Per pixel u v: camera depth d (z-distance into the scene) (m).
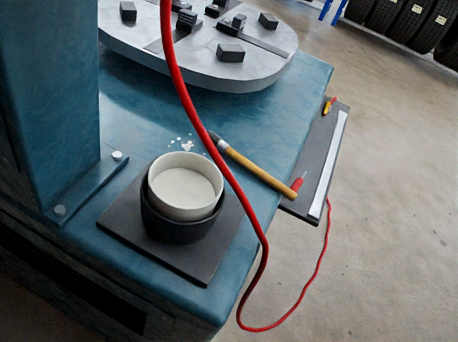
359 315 1.156
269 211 0.616
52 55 0.353
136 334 0.665
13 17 0.282
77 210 0.513
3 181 0.473
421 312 1.222
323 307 1.148
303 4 3.560
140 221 0.517
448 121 2.476
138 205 0.537
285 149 0.750
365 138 1.966
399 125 2.197
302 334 1.062
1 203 0.525
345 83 2.413
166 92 0.788
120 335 0.736
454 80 3.220
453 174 1.963
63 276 0.612
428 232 1.544
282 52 0.867
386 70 2.835
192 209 0.450
